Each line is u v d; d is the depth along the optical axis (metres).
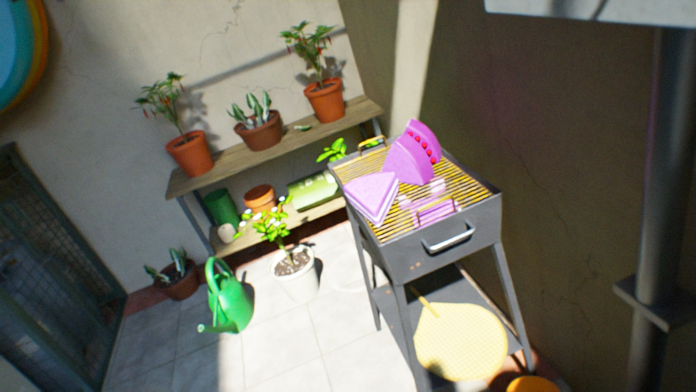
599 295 0.858
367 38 1.692
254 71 1.938
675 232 0.548
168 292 2.002
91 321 1.861
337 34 1.965
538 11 0.463
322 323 1.656
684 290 0.633
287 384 1.462
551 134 0.800
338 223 2.223
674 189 0.514
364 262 1.360
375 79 1.823
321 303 1.754
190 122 1.960
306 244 2.149
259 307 1.849
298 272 1.678
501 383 1.236
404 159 0.962
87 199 1.986
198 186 1.769
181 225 2.172
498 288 1.404
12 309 1.427
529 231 1.039
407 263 0.863
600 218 0.759
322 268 1.947
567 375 1.155
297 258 1.793
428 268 0.890
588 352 0.994
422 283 1.401
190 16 1.770
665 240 0.557
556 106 0.753
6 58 1.451
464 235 0.811
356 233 1.295
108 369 1.802
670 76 0.449
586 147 0.720
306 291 1.754
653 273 0.593
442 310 1.270
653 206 0.541
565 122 0.747
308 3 1.872
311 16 1.900
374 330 1.549
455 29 0.989
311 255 1.781
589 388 1.061
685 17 0.316
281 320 1.739
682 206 0.527
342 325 1.616
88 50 1.724
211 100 1.943
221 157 1.959
